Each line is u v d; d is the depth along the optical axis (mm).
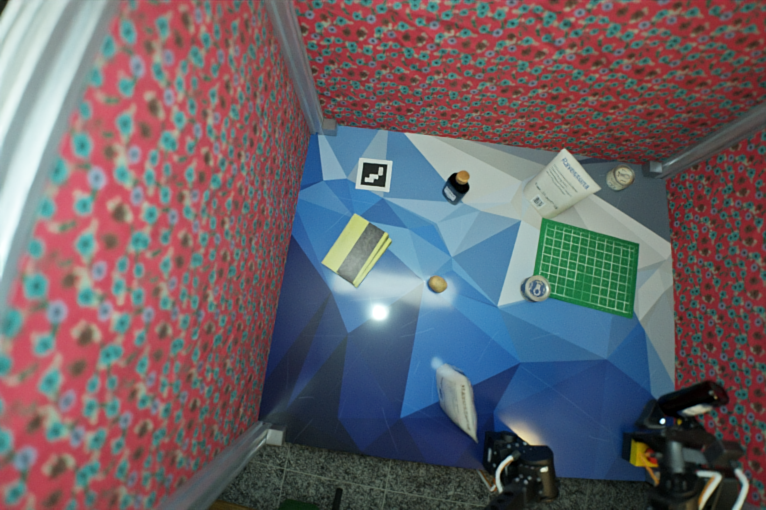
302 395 829
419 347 848
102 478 315
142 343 368
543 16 544
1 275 177
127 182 319
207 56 421
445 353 842
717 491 426
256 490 1400
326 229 925
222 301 561
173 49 355
